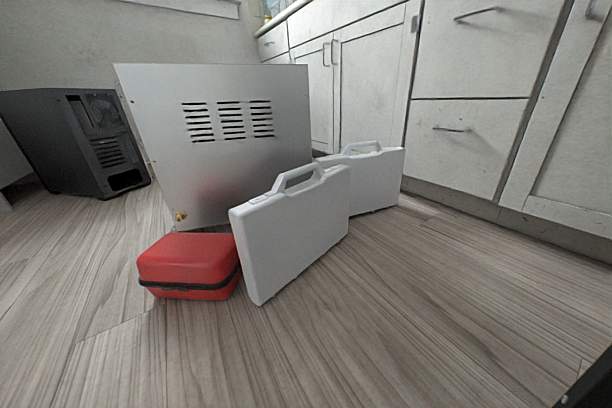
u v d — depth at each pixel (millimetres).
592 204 483
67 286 526
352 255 597
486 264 551
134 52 1327
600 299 450
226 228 742
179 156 576
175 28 1400
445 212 797
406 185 974
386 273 533
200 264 421
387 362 356
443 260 569
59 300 489
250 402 314
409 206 848
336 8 931
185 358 371
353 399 314
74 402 320
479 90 594
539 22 473
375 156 701
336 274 535
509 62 530
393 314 433
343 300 467
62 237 722
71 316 451
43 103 814
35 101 823
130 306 469
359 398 315
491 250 599
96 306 471
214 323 427
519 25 499
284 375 344
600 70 428
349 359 362
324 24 1016
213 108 554
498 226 704
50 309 468
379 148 714
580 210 497
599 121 445
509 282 497
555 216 535
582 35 432
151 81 497
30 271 578
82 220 824
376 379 335
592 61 433
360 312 440
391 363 354
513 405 303
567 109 477
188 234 506
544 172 534
